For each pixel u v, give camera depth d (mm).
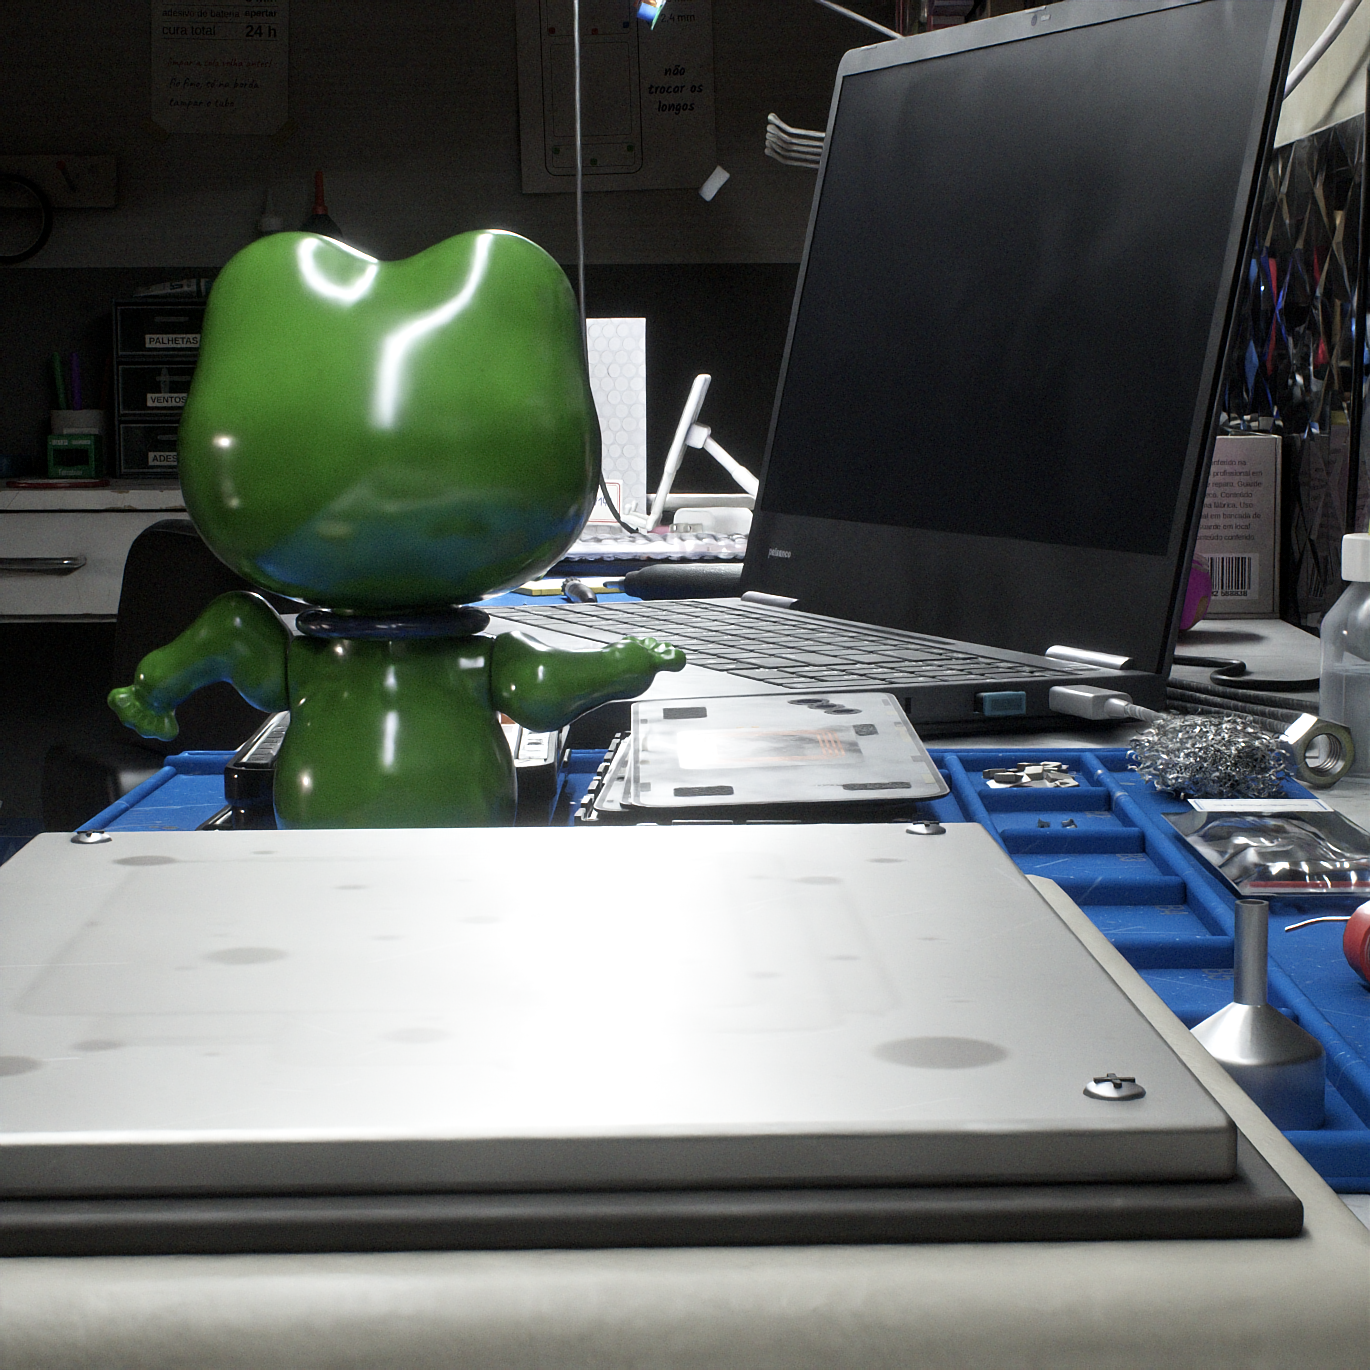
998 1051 244
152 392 3278
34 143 3271
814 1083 234
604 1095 230
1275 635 1343
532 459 599
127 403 3185
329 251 619
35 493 2865
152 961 283
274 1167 220
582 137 3255
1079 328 1094
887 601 1199
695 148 3256
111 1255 217
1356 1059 495
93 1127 221
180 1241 216
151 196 3275
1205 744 823
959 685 979
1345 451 1286
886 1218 218
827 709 818
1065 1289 212
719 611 1268
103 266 3284
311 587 607
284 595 618
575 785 862
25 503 2867
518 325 607
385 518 592
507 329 605
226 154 3268
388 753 610
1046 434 1103
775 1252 217
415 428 589
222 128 3264
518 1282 212
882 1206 218
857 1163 222
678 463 1901
